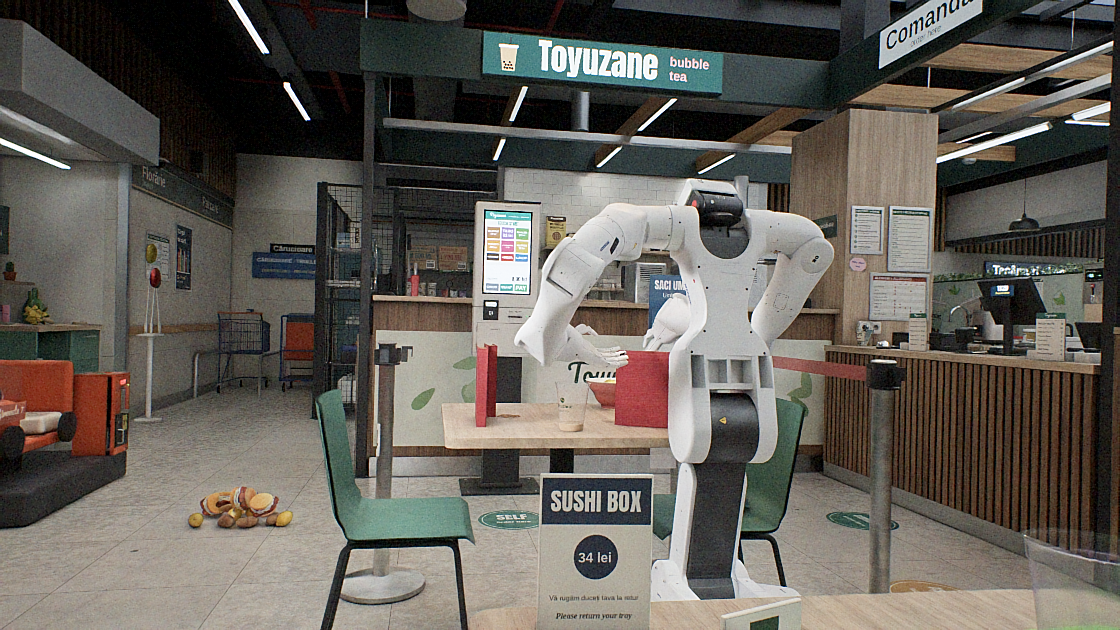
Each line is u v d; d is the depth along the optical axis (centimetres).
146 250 642.5
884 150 502.4
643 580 65.0
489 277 421.5
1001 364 343.8
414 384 457.8
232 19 728.7
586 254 132.5
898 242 504.7
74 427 406.6
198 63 829.1
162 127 717.5
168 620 238.4
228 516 338.0
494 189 951.7
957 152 623.3
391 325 455.1
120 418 430.2
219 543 317.0
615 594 64.8
